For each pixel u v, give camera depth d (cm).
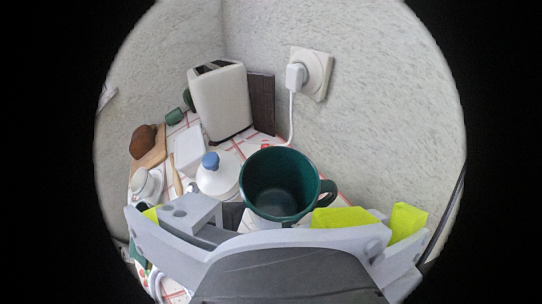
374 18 6.8
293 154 14.0
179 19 19.5
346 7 8.3
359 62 12.4
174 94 38.1
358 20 8.6
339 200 24.4
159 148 29.4
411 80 7.7
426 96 6.7
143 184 16.8
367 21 7.8
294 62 18.1
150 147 28.4
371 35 8.7
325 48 15.1
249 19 22.4
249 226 20.9
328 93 19.6
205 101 23.1
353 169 22.5
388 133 13.7
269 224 9.6
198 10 21.8
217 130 29.4
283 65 24.2
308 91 20.1
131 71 16.8
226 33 34.6
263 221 9.5
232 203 9.5
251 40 27.0
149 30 13.3
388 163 15.3
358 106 16.2
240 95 28.0
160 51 22.7
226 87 24.3
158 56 23.3
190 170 23.7
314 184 11.9
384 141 14.8
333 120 21.6
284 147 13.8
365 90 14.0
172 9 14.2
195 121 40.3
